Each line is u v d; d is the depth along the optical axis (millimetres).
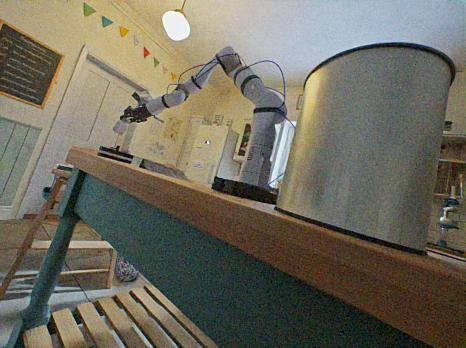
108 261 1674
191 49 3028
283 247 244
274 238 252
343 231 265
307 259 226
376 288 187
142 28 2686
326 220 282
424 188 271
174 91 940
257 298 296
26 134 1942
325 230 239
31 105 1941
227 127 2981
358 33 2029
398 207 260
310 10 1930
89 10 2182
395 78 285
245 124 3208
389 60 292
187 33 1889
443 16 1671
